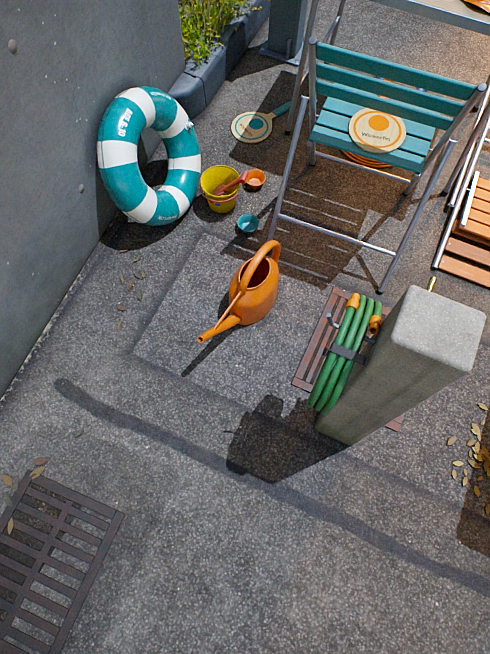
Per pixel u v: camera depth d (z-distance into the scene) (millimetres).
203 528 1423
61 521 1423
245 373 1620
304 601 1347
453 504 1457
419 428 1550
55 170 1418
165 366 1627
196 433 1537
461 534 1423
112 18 1418
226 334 1677
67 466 1492
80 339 1665
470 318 767
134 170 1556
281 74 2207
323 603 1345
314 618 1330
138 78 1677
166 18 1722
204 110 2111
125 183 1549
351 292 1749
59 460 1499
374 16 2380
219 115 2099
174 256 1805
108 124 1496
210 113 2104
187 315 1706
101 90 1494
